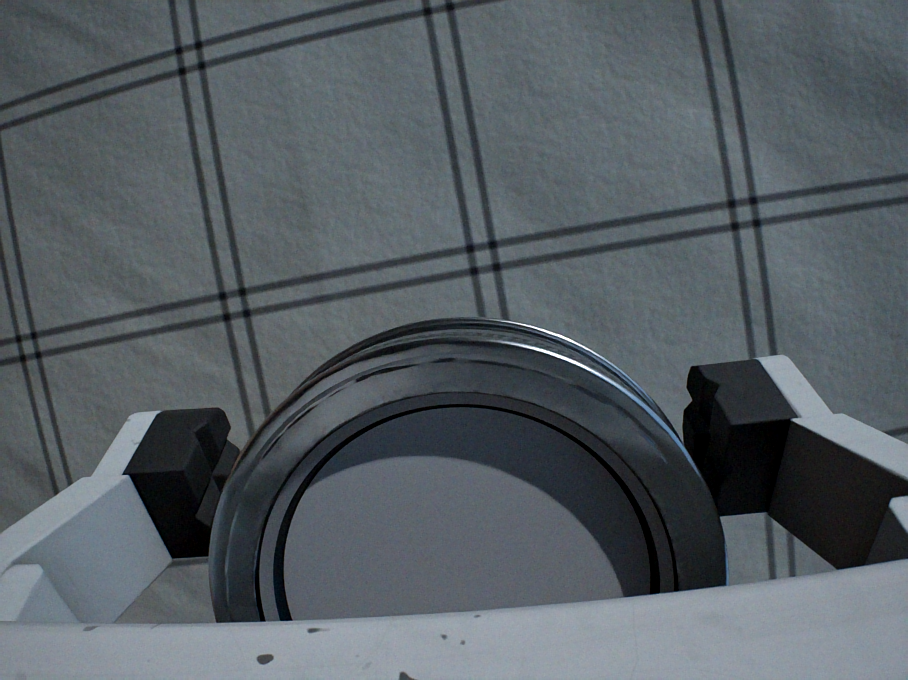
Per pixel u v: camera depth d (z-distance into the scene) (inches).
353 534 3.52
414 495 3.47
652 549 3.38
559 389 3.17
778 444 3.34
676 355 6.56
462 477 3.44
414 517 3.48
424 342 3.19
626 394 3.16
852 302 6.37
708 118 6.25
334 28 6.37
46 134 6.70
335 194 6.58
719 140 6.27
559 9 6.21
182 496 3.47
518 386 3.19
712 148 6.28
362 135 6.49
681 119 6.27
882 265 6.31
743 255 6.39
